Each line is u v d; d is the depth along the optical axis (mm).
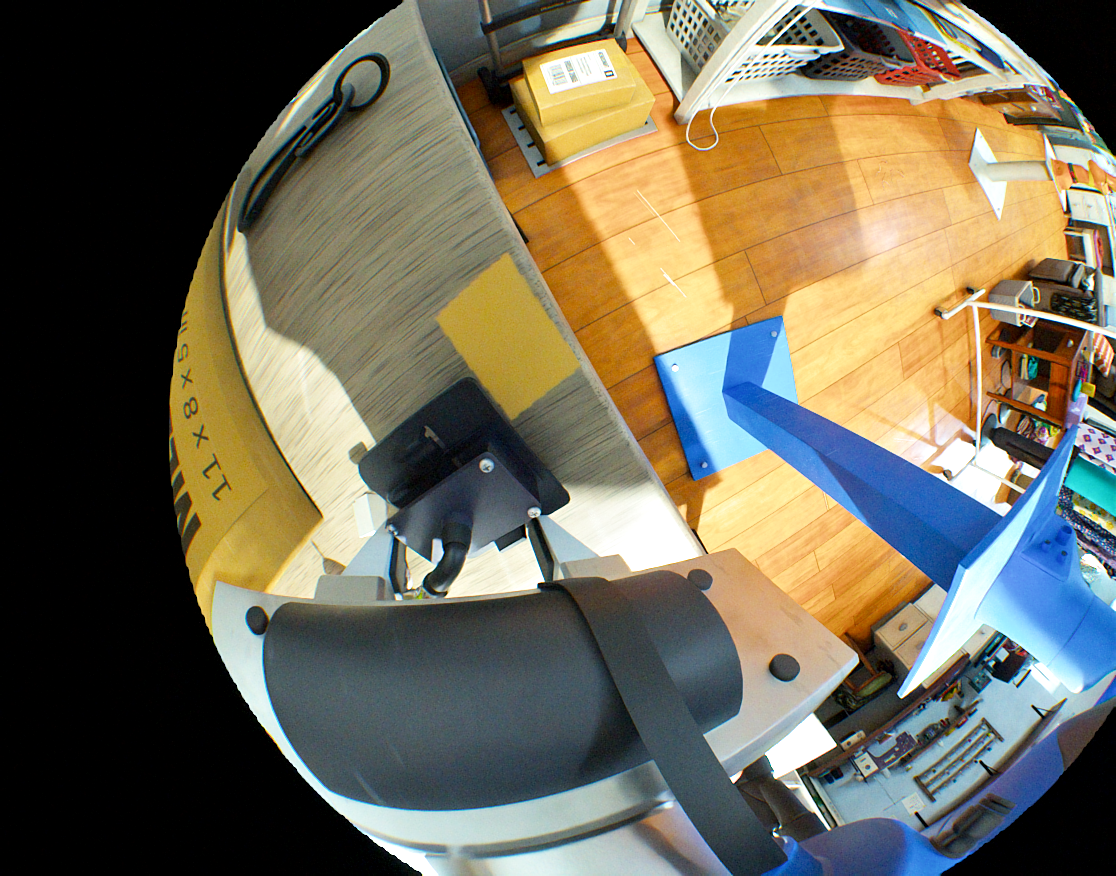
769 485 1296
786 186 911
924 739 1465
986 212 1187
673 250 901
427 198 72
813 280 1054
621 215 826
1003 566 273
